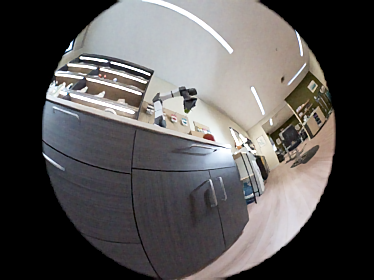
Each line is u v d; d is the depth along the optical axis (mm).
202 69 1846
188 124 1451
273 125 5304
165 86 1765
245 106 3132
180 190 330
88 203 89
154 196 257
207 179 451
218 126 2248
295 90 2188
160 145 401
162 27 874
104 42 607
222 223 311
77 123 167
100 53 761
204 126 1745
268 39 844
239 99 2798
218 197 415
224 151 735
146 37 973
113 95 706
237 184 590
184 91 703
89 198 102
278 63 1416
